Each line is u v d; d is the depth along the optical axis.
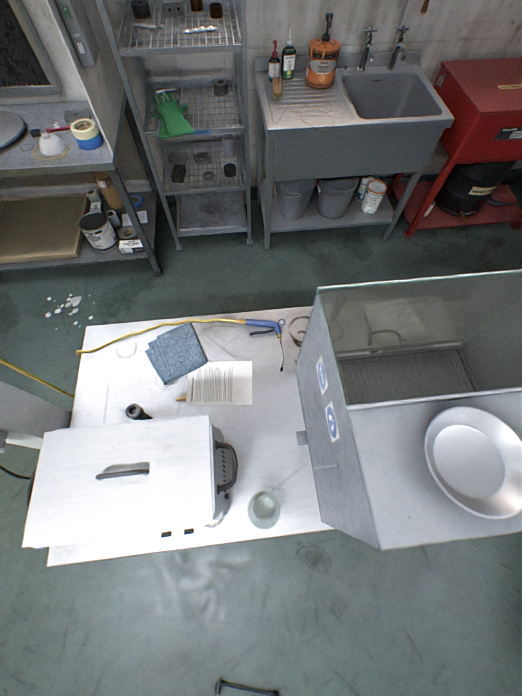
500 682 1.303
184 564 1.479
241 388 0.989
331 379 0.592
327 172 1.826
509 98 1.680
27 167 1.448
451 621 1.391
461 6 1.681
